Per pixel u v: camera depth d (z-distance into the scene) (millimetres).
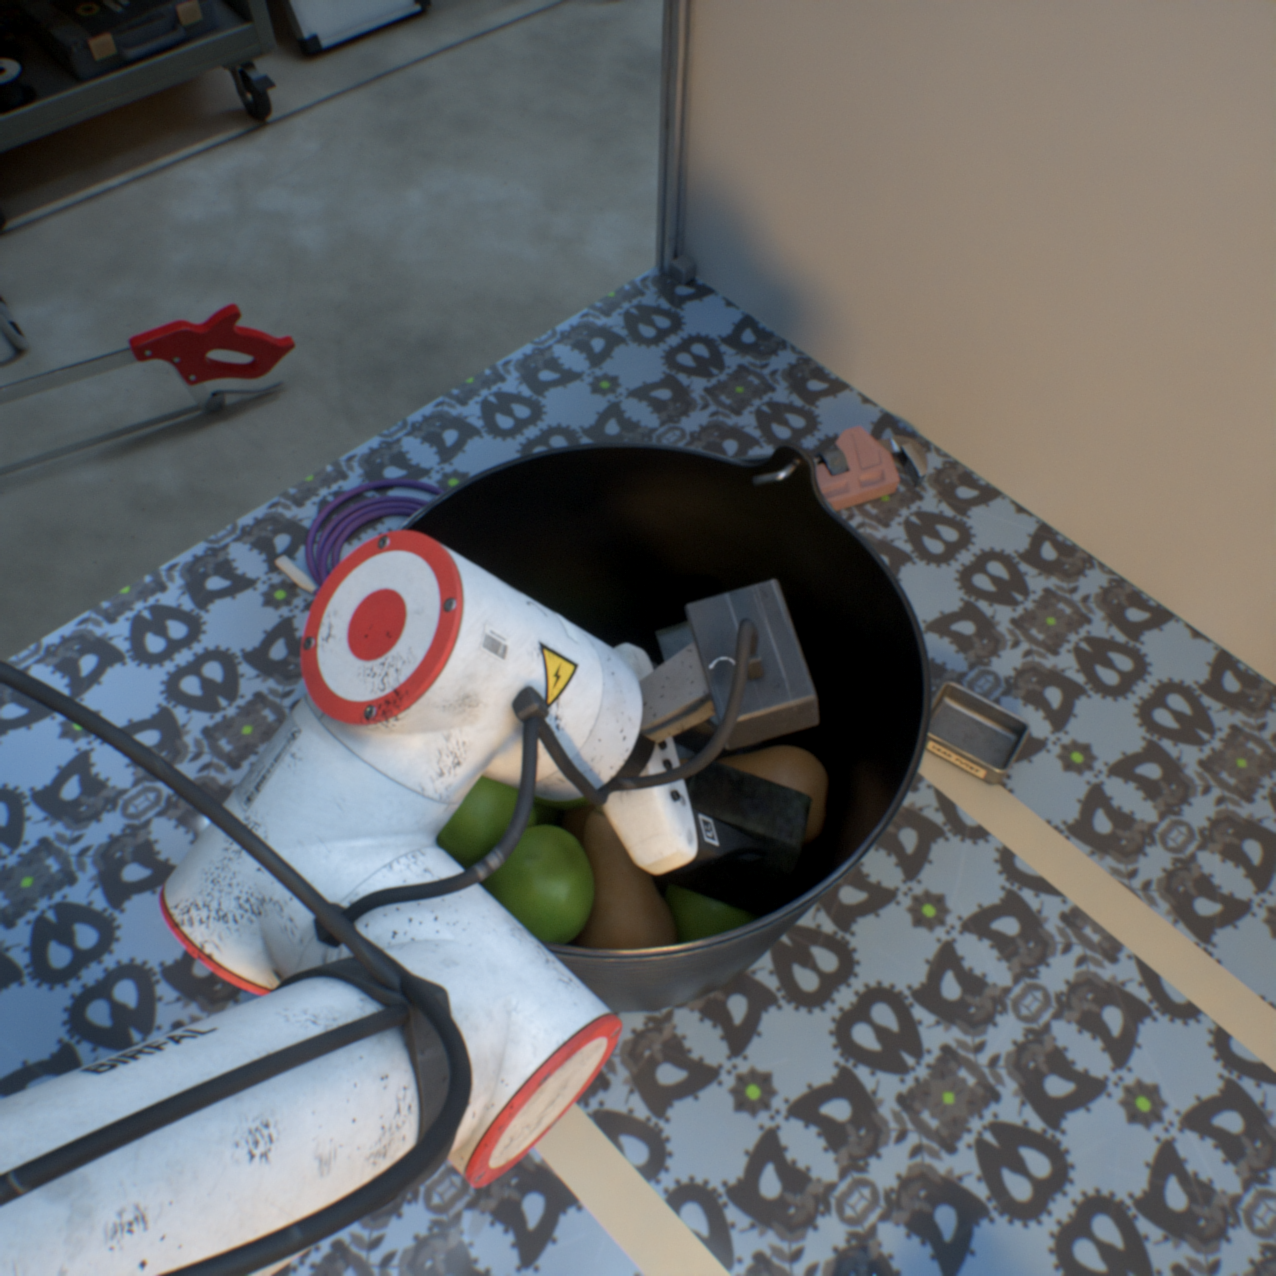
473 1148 422
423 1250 701
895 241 957
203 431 1988
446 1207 714
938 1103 754
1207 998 795
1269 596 886
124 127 2439
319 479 1023
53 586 1807
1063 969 804
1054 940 814
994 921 821
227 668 916
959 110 841
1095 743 900
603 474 768
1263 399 796
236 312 1877
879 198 943
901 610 693
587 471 764
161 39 2258
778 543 772
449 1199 716
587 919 693
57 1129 295
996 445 1006
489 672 463
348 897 454
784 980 794
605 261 2250
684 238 1157
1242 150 710
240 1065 341
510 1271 696
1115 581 985
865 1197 723
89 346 2090
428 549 464
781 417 1077
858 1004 787
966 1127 746
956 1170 732
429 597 455
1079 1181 731
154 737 882
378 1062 374
